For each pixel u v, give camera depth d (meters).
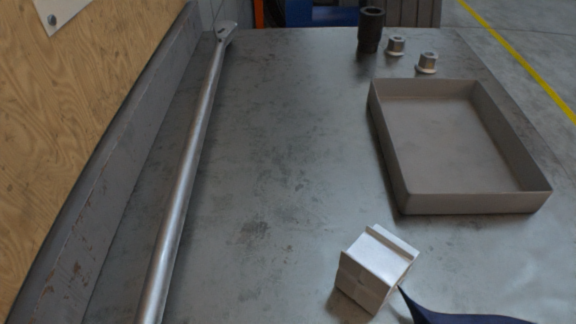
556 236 0.388
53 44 0.312
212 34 0.841
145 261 0.396
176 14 0.674
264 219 0.432
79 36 0.355
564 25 3.013
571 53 2.575
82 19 0.358
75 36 0.348
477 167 0.474
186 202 0.419
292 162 0.503
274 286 0.368
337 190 0.460
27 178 0.282
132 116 0.475
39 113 0.297
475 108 0.573
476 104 0.572
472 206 0.407
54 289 0.303
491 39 2.734
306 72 0.686
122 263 0.395
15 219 0.266
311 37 0.802
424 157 0.494
